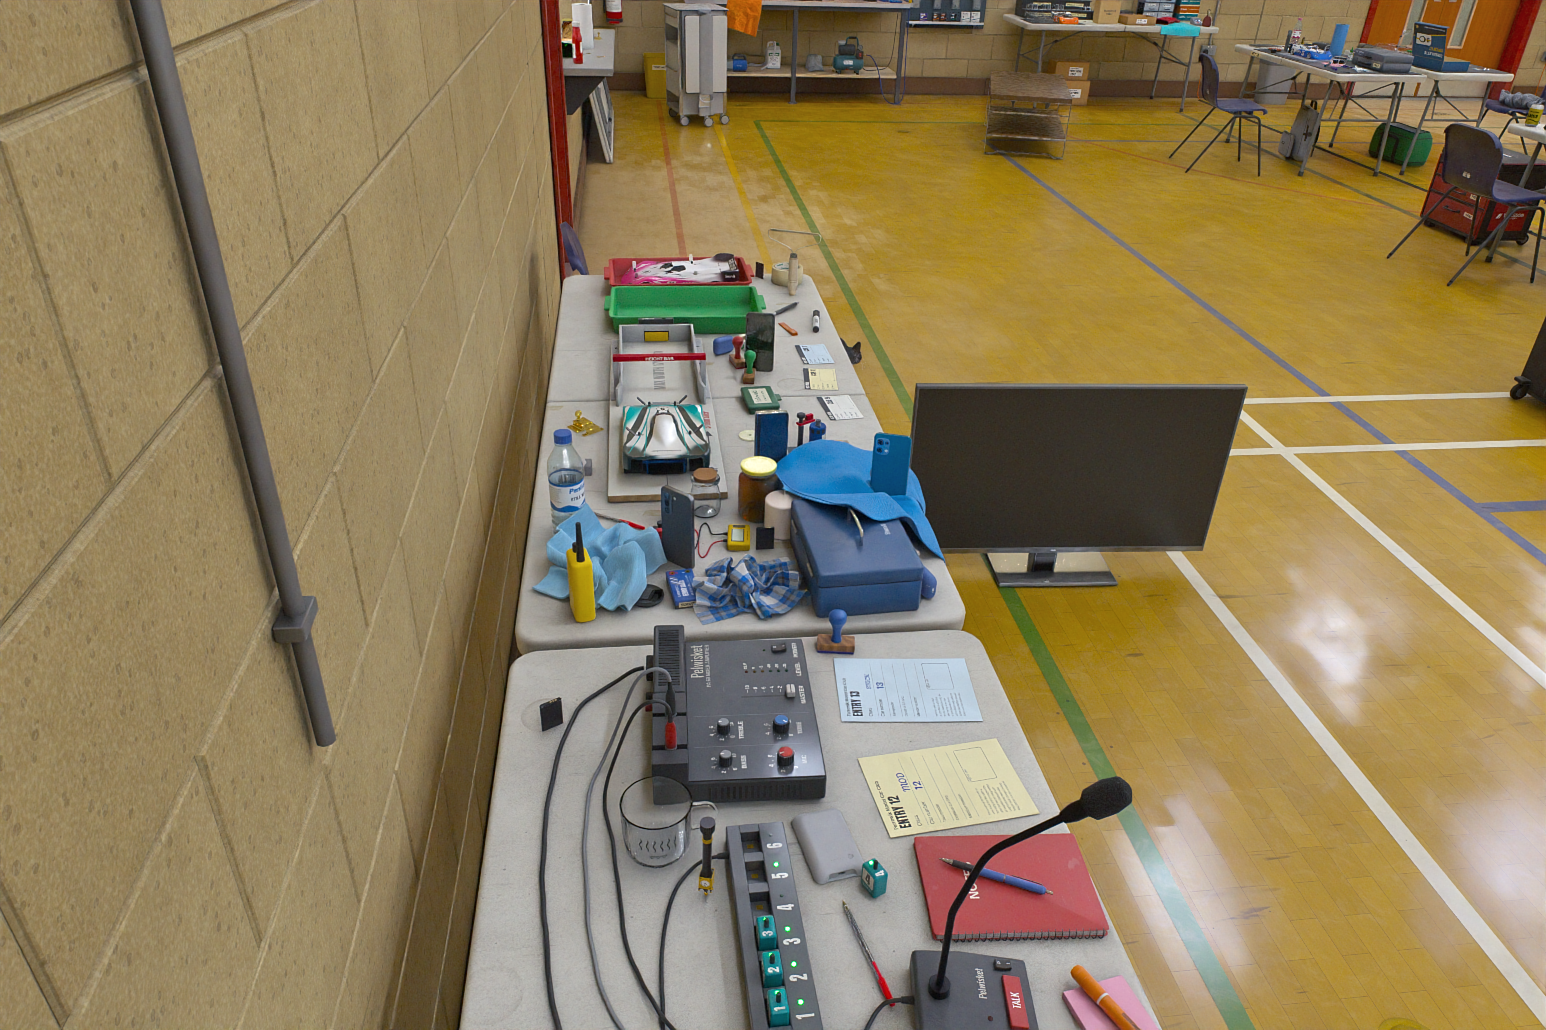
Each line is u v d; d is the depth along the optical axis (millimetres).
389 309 1483
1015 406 3006
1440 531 3583
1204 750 2632
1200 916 2205
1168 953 2126
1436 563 3409
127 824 693
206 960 807
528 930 1254
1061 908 1291
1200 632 3050
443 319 1892
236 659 886
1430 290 5790
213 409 857
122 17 728
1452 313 5479
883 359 4702
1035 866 1345
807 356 2777
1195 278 5834
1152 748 2632
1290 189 7666
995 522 3200
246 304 940
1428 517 3661
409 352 1602
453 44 2111
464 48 2254
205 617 827
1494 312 5514
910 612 1823
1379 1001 2049
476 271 2306
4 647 568
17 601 585
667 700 1442
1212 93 7845
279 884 969
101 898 657
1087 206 7071
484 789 2153
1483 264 6238
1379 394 4554
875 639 1755
